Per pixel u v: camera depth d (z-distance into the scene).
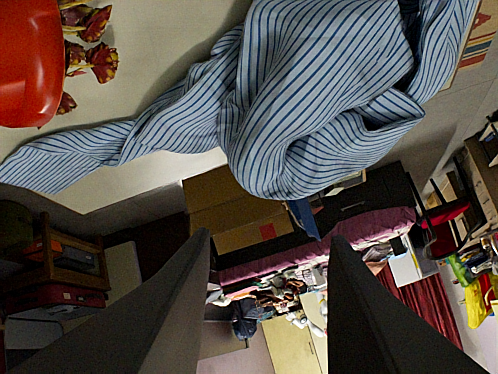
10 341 2.106
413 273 4.987
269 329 6.147
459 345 5.371
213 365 3.525
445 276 5.934
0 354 2.029
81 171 0.515
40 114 0.229
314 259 3.145
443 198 3.706
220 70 0.359
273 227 1.320
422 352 0.057
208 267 0.106
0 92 0.196
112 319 0.064
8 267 2.504
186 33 0.352
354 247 3.187
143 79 0.393
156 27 0.334
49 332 2.494
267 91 0.308
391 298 0.073
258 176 0.351
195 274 0.088
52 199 0.571
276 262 3.071
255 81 0.336
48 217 2.270
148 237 2.844
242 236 1.334
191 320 0.086
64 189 0.554
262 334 6.069
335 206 3.084
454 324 5.551
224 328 4.001
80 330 0.060
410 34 0.352
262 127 0.319
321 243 3.039
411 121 0.331
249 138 0.329
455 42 0.297
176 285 0.076
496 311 3.681
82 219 2.521
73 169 0.504
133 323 0.063
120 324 0.062
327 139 0.350
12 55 0.191
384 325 0.065
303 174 0.362
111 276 2.790
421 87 0.316
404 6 0.326
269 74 0.311
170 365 0.070
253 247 3.132
